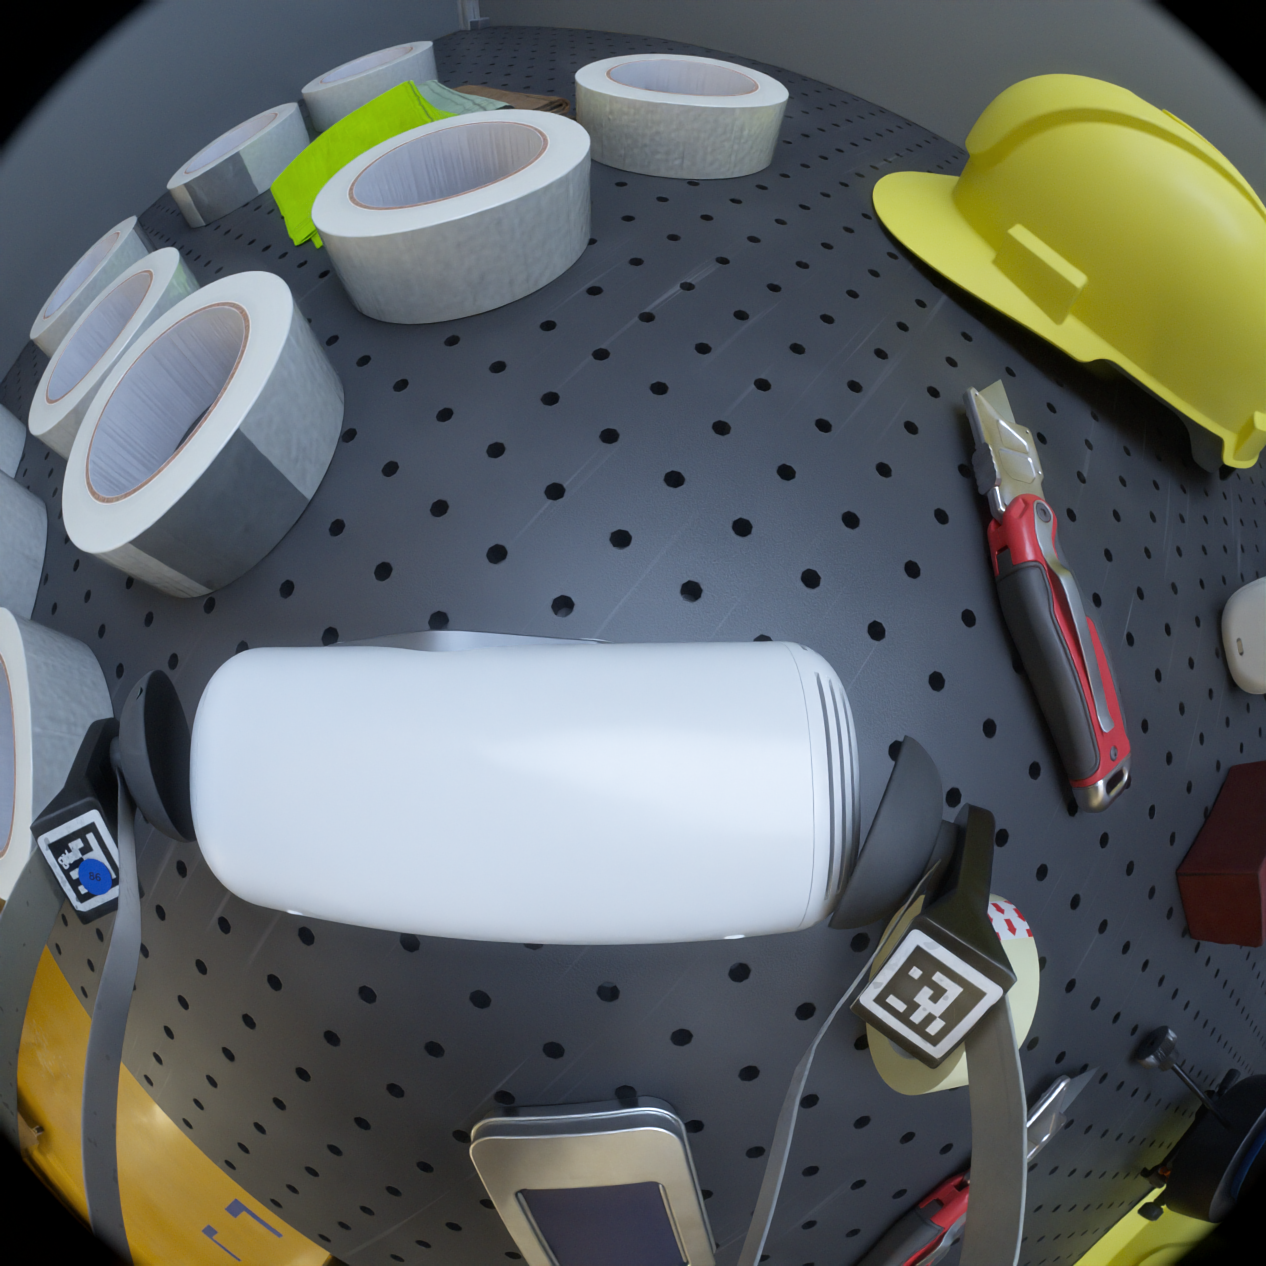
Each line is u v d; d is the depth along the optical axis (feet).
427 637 0.339
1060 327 0.551
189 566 0.421
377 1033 0.394
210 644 0.473
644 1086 0.399
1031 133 0.381
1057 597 0.463
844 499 0.547
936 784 0.286
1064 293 0.505
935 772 0.293
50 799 0.294
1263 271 0.211
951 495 0.560
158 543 0.364
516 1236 0.287
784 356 0.591
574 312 0.591
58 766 0.317
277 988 0.398
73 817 0.175
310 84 0.646
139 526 0.337
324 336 0.575
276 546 0.503
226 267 0.625
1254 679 0.466
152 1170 1.339
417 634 0.341
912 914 0.400
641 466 0.542
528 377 0.564
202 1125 0.309
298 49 0.667
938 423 0.584
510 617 0.499
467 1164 0.358
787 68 0.920
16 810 0.255
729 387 0.573
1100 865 0.465
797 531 0.535
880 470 0.578
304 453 0.474
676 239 0.651
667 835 0.287
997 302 0.594
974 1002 0.184
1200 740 0.519
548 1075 0.397
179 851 0.416
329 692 0.301
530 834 0.283
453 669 0.319
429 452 0.536
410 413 0.547
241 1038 0.368
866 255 0.661
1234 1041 0.357
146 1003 0.353
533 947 0.436
